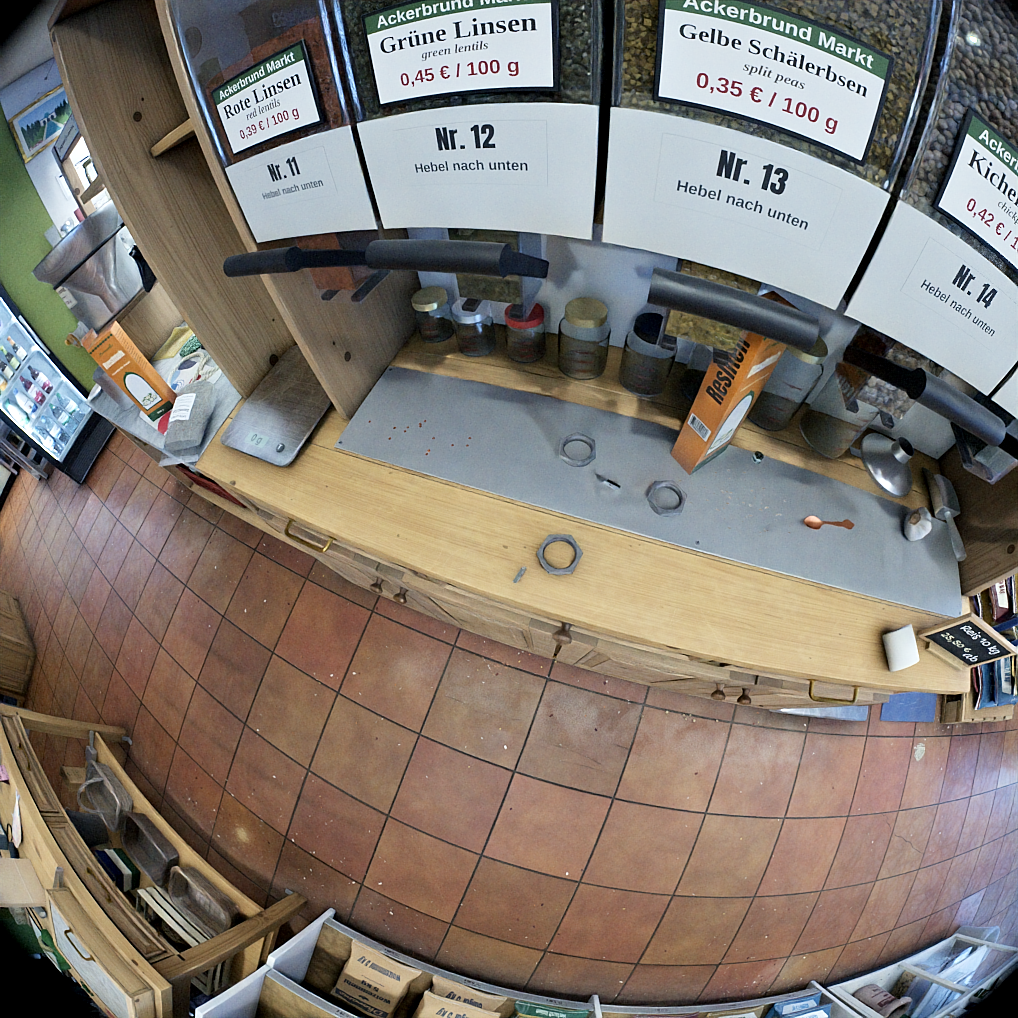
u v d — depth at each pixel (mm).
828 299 210
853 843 698
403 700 1147
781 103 116
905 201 124
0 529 1541
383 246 226
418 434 599
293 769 998
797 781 898
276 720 1087
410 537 515
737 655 415
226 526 1494
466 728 1101
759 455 545
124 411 727
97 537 1478
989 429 141
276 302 407
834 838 736
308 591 1343
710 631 434
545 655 1061
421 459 575
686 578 470
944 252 127
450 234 287
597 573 481
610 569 483
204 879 542
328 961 520
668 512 500
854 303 201
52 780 628
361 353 600
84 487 1689
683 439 515
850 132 108
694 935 637
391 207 266
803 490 520
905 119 90
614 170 198
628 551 493
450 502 540
